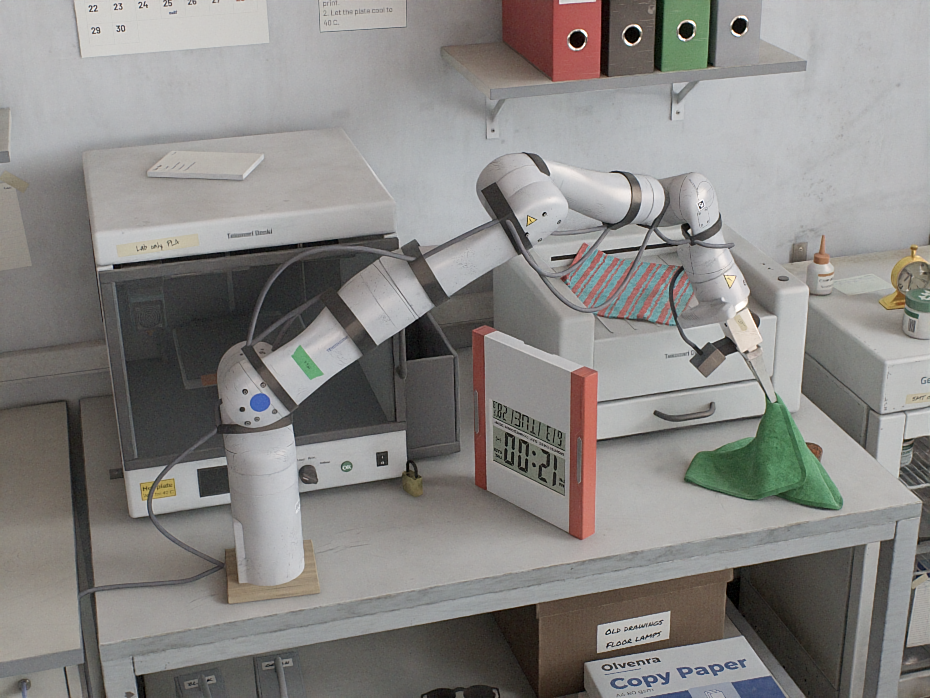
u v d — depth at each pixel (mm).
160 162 2195
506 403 2111
